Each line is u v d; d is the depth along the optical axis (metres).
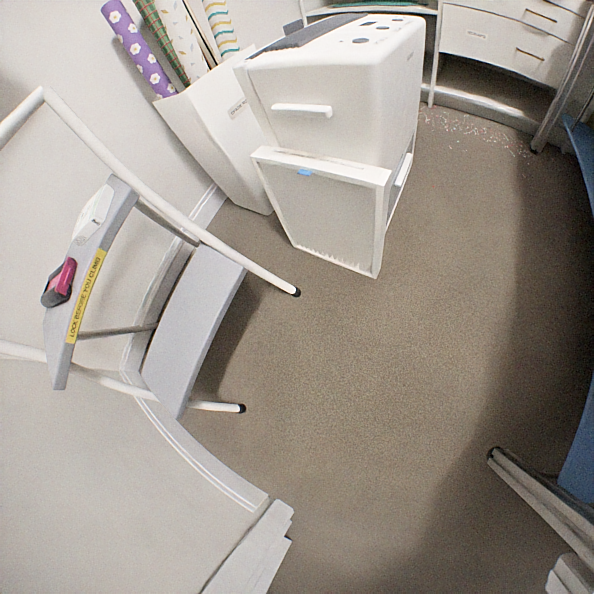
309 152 0.358
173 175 0.543
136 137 0.379
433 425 0.389
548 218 0.597
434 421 0.394
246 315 0.565
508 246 0.575
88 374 0.150
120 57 0.220
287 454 0.377
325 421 0.421
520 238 0.580
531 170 0.699
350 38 0.216
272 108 0.274
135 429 0.251
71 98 0.155
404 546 0.190
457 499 0.261
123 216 0.197
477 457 0.322
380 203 0.333
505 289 0.520
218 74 0.342
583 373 0.349
